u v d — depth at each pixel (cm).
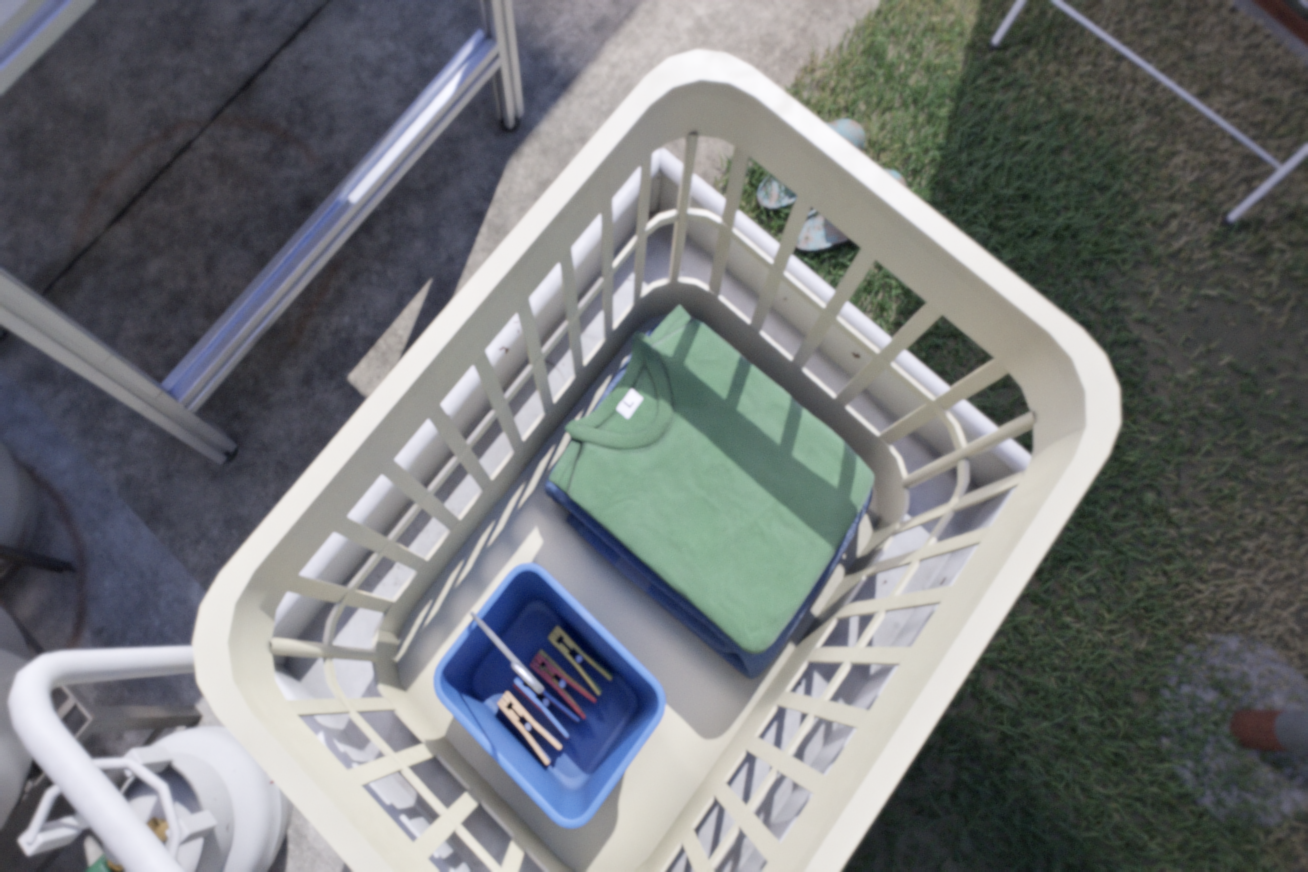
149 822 97.3
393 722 69.4
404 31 156.2
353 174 124.0
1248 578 130.9
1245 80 149.5
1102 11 154.6
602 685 69.0
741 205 144.4
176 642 131.3
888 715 46.5
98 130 152.5
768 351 72.2
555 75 153.4
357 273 145.1
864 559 69.3
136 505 136.4
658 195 77.2
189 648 55.5
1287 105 149.2
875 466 71.8
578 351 68.0
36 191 149.9
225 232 147.4
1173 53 152.2
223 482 137.0
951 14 153.1
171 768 105.0
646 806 67.2
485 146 150.3
